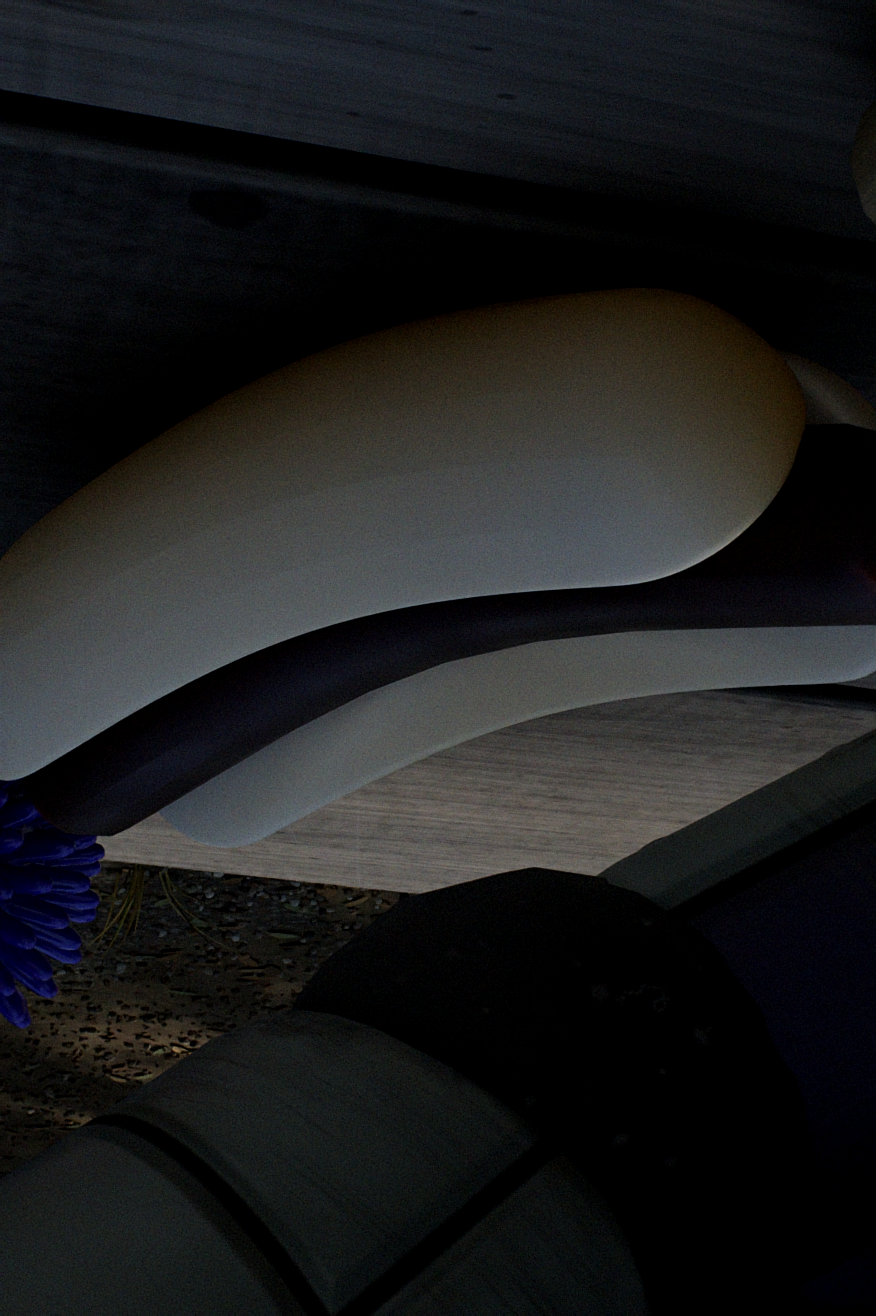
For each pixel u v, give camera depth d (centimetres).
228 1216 10.1
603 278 37.6
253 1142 10.4
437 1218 10.3
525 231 36.6
